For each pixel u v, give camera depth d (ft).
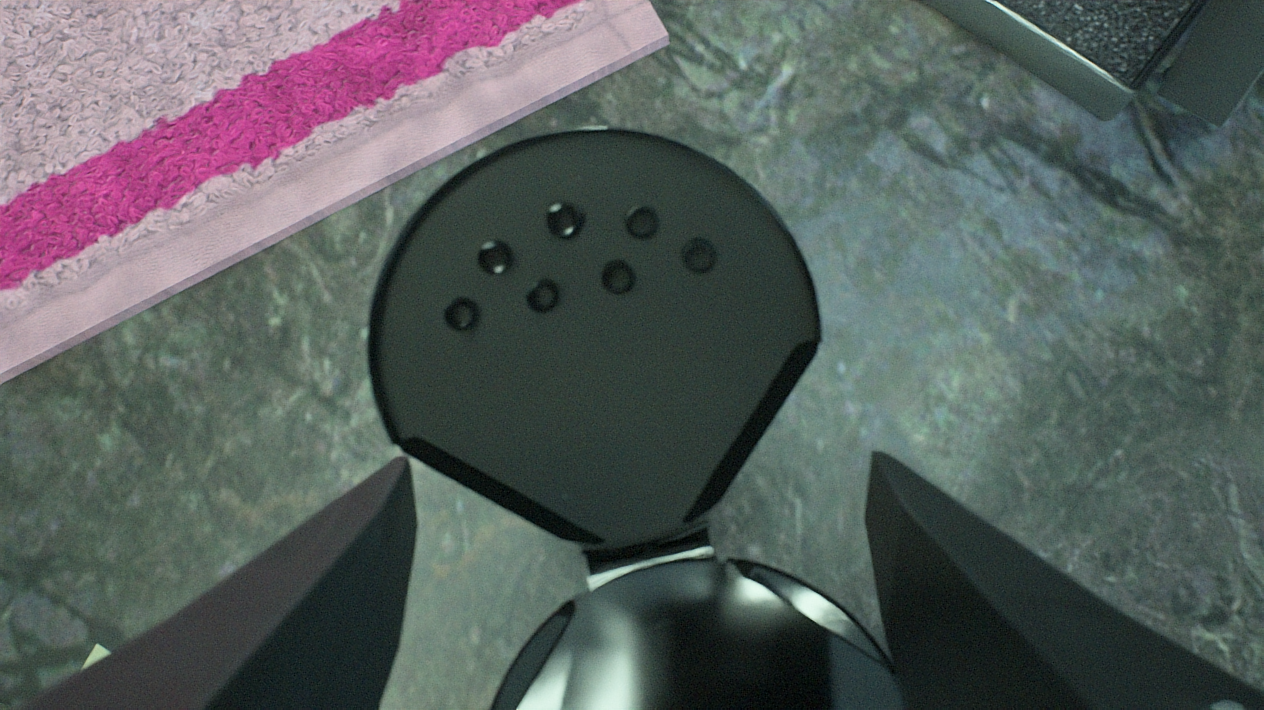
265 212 0.699
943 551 0.328
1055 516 0.643
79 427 0.690
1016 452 0.652
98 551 0.672
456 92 0.708
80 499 0.680
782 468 0.658
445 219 0.360
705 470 0.396
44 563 0.673
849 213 0.690
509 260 0.361
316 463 0.676
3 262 0.702
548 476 0.392
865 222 0.688
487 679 0.642
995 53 0.707
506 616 0.649
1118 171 0.685
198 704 0.255
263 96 0.716
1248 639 0.622
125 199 0.706
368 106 0.710
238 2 0.732
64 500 0.680
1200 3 0.660
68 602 0.667
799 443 0.661
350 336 0.692
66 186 0.711
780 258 0.373
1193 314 0.663
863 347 0.671
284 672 0.295
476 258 0.365
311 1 0.729
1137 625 0.285
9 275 0.700
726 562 0.394
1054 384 0.659
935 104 0.702
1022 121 0.696
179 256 0.696
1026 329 0.667
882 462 0.395
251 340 0.695
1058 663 0.268
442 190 0.351
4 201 0.711
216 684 0.263
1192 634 0.624
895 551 0.370
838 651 0.381
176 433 0.685
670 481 0.396
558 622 0.388
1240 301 0.663
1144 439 0.649
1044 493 0.646
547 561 0.655
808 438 0.661
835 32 0.717
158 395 0.691
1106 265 0.673
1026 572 0.314
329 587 0.322
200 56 0.725
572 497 0.395
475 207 0.360
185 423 0.686
